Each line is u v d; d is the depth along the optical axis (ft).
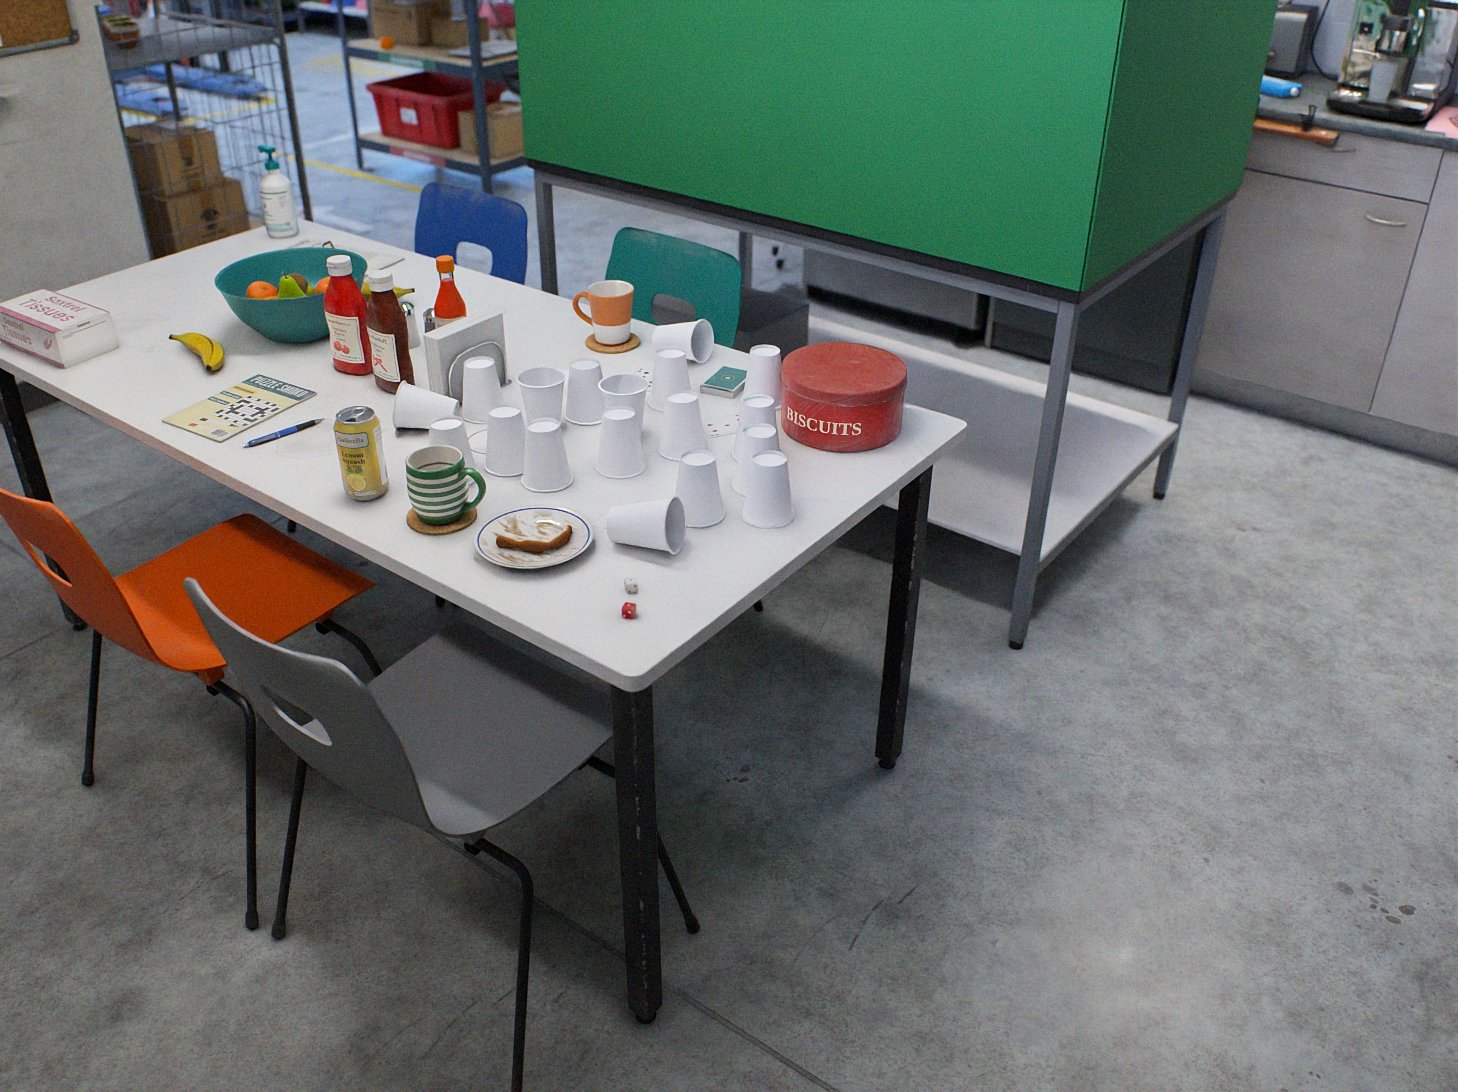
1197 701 8.500
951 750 8.081
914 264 8.165
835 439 6.380
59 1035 6.181
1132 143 7.311
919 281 13.561
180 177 13.434
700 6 8.285
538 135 9.732
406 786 4.988
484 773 5.817
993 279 7.812
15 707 8.372
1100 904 6.979
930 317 13.676
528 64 9.479
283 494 6.039
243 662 5.100
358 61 26.745
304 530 10.340
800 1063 6.117
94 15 11.435
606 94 9.122
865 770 7.920
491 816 5.535
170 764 7.915
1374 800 7.669
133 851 7.270
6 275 11.592
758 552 5.616
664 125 8.908
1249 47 8.500
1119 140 7.132
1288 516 10.603
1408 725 8.276
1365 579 9.781
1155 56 7.155
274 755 8.001
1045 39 6.937
